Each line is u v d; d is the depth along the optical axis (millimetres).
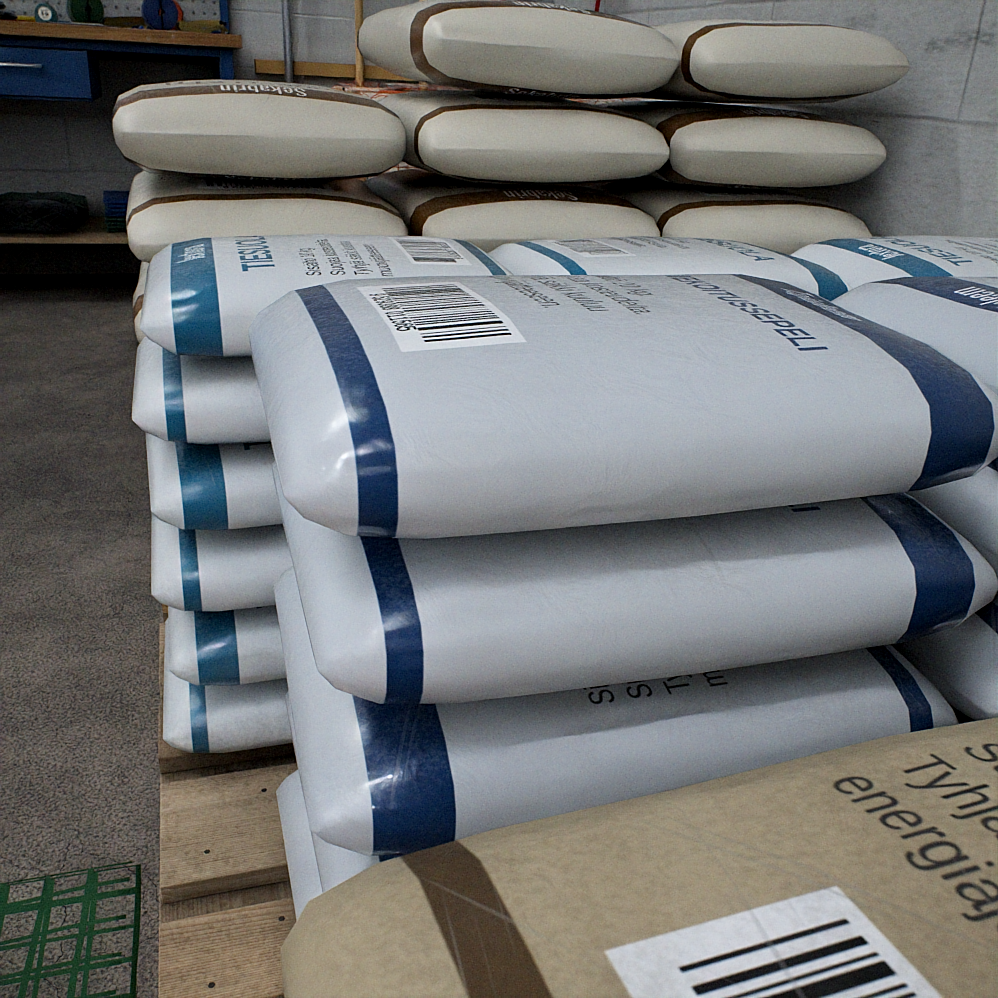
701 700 641
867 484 585
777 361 586
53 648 1474
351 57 3907
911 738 391
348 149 1332
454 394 518
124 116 1247
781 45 1465
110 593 1632
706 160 1508
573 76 1394
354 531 506
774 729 638
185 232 1307
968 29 1531
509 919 291
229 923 847
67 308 3394
